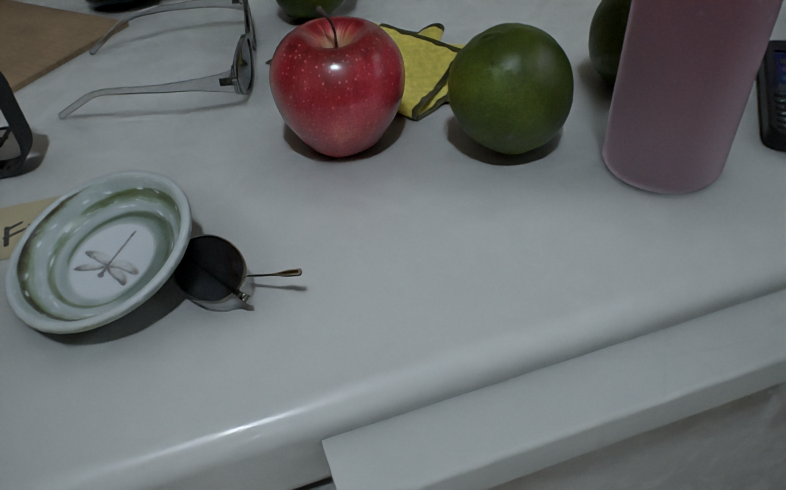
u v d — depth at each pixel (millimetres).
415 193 372
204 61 516
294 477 290
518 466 277
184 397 279
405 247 339
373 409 279
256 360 291
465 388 288
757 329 306
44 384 289
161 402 278
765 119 387
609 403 282
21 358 301
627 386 288
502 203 360
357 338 296
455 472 264
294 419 271
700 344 302
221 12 586
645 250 325
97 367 294
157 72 507
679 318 309
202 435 266
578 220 346
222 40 542
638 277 312
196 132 438
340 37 379
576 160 385
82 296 317
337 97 353
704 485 486
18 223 376
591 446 288
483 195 367
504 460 269
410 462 268
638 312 301
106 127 451
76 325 287
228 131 436
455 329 296
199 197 384
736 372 290
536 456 276
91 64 526
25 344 308
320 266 333
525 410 282
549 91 346
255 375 285
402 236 346
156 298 324
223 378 285
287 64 359
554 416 279
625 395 284
